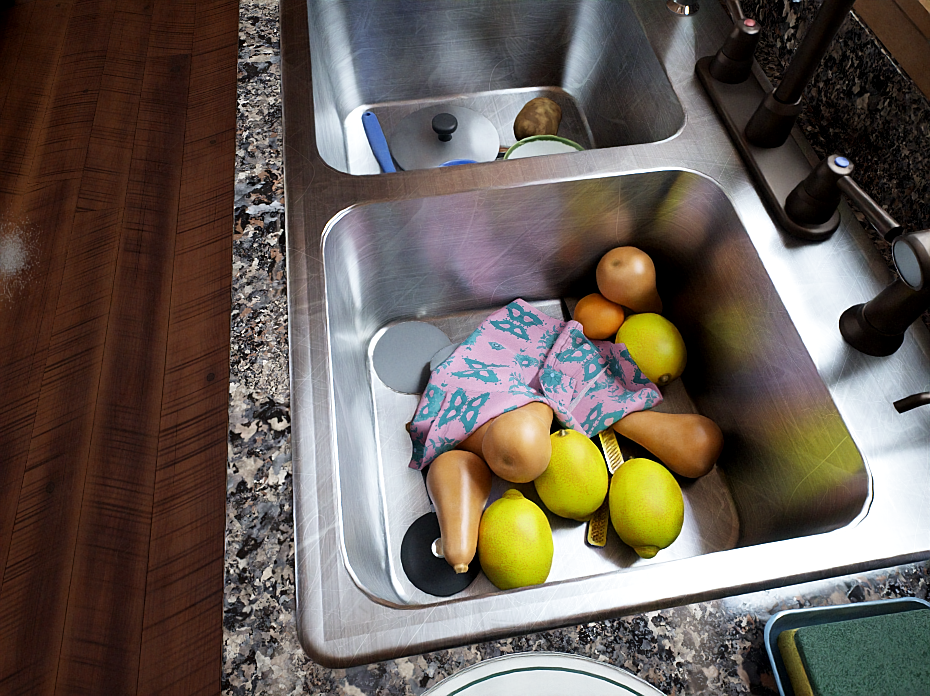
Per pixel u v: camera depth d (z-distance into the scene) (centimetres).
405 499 64.8
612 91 83.7
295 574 42.2
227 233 174.6
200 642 122.2
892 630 37.6
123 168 186.8
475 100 96.5
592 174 61.3
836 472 49.5
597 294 72.7
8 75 207.9
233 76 208.9
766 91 67.8
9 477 138.5
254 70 69.1
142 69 210.2
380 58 89.6
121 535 132.4
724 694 38.9
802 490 53.8
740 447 62.7
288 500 44.8
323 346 51.0
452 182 60.5
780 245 57.0
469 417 62.1
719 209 61.6
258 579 42.1
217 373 152.3
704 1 76.3
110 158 188.9
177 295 163.8
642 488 58.3
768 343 56.4
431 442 62.6
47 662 120.2
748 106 64.7
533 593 41.6
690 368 71.0
